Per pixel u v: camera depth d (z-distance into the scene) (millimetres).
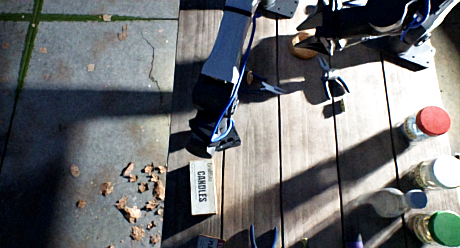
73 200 1613
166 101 1762
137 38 1882
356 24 581
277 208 816
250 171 845
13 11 1951
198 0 1005
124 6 1949
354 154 854
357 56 939
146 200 1607
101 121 1734
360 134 869
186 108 900
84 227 1574
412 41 818
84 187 1631
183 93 913
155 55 1847
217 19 983
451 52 1822
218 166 850
